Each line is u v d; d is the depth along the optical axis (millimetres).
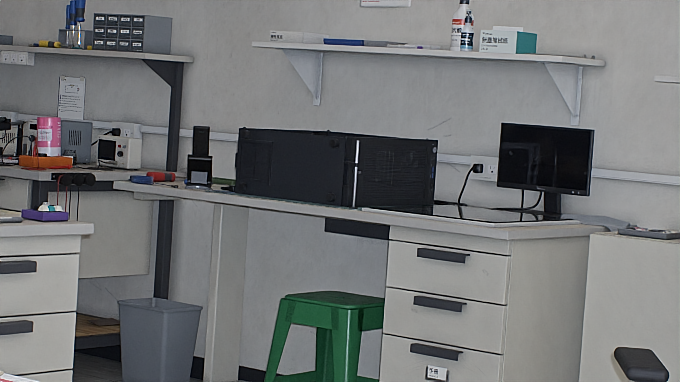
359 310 4903
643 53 4975
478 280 4551
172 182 5510
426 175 5188
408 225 4647
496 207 5302
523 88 5236
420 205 5183
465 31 5132
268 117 5894
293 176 5024
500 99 5290
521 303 4567
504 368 4530
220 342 5748
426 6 5466
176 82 6110
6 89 6765
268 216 5897
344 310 4878
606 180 5055
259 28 5918
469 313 4570
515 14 5253
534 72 5211
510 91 5266
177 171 6172
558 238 4685
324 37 5631
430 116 5459
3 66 6776
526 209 5128
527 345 4610
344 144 4902
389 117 5563
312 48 5443
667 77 4649
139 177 5366
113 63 6379
